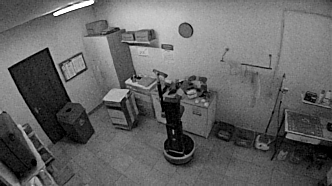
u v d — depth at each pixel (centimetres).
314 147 232.8
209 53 271.9
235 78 268.4
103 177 259.6
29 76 265.7
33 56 265.1
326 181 154.5
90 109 419.1
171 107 217.2
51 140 324.4
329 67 168.2
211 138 313.4
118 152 308.2
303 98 199.8
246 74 253.5
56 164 282.6
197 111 284.4
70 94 359.4
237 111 299.2
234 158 265.1
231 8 214.1
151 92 325.1
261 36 210.6
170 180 247.8
